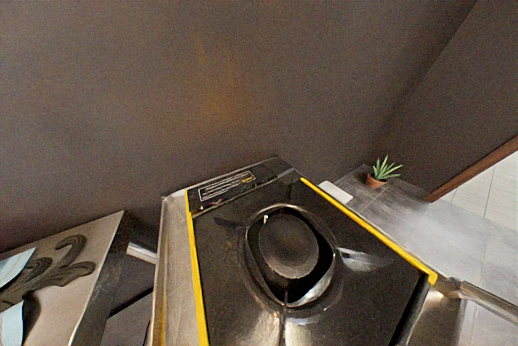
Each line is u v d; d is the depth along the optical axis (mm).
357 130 926
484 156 928
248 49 301
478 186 1398
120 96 237
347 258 161
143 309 580
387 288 137
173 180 388
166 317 176
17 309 188
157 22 213
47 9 163
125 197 343
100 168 281
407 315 120
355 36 443
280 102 434
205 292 137
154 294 182
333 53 435
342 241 178
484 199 1252
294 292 162
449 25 760
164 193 330
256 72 339
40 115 204
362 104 745
